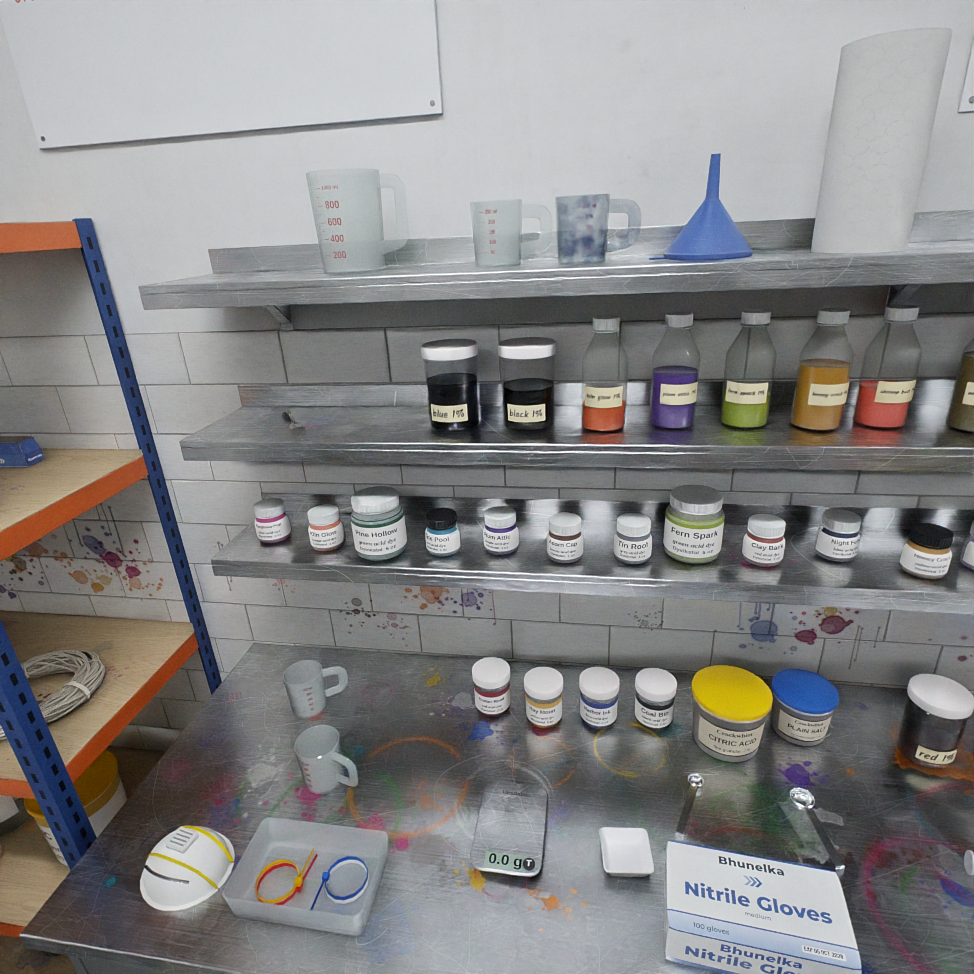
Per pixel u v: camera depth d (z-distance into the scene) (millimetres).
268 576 1084
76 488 1075
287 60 929
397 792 1028
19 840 1410
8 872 1339
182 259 1092
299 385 1141
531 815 954
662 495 1112
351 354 1105
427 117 937
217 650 1458
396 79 914
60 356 1207
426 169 966
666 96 876
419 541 1111
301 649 1390
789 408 992
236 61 941
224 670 1479
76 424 1265
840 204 771
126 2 934
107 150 1037
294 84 940
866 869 870
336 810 1003
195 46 942
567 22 860
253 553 1102
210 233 1065
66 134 1028
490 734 1132
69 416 1260
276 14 907
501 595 1258
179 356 1164
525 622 1275
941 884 846
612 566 999
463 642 1323
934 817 937
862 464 834
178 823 996
